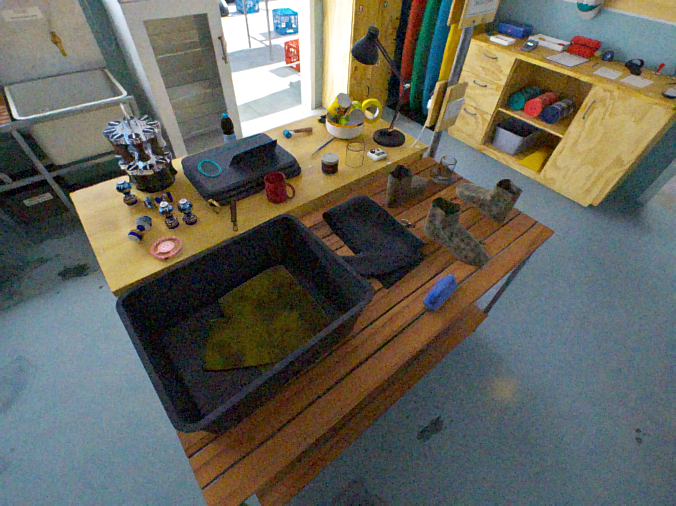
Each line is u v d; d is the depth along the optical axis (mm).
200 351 937
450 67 3229
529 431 1620
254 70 4524
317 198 1352
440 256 1226
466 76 3055
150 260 1091
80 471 1436
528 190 2949
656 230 2661
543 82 3068
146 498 1383
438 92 1462
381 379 910
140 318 872
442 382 1764
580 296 2185
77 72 2306
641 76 2395
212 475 748
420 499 1421
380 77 3588
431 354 1634
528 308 2104
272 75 4435
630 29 2486
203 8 2119
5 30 1997
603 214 2768
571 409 1699
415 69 3485
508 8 3038
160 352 857
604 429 1641
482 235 1311
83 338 1842
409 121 3726
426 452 1541
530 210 2762
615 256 2446
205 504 1379
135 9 1914
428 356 1626
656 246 2536
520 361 1862
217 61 2367
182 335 967
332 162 1400
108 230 1173
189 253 1118
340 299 1010
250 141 1477
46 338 1833
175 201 1292
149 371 700
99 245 1125
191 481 1429
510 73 2769
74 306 1974
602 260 2413
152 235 1166
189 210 1156
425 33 3210
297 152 1564
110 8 2061
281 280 1045
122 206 1260
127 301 828
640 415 1694
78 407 1605
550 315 2076
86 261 2203
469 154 3311
